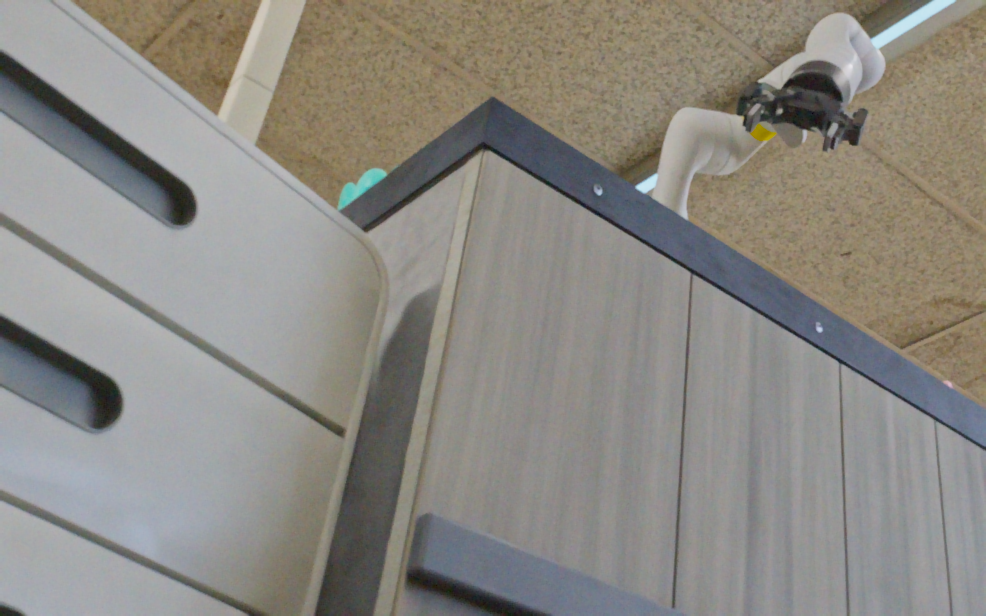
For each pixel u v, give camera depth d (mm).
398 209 1076
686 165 1839
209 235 846
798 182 3708
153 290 793
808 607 1049
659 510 974
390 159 3660
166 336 791
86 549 701
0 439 678
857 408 1230
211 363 815
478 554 815
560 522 897
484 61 3356
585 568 895
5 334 712
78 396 740
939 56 3313
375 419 916
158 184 839
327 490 868
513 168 1024
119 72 822
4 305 703
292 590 816
